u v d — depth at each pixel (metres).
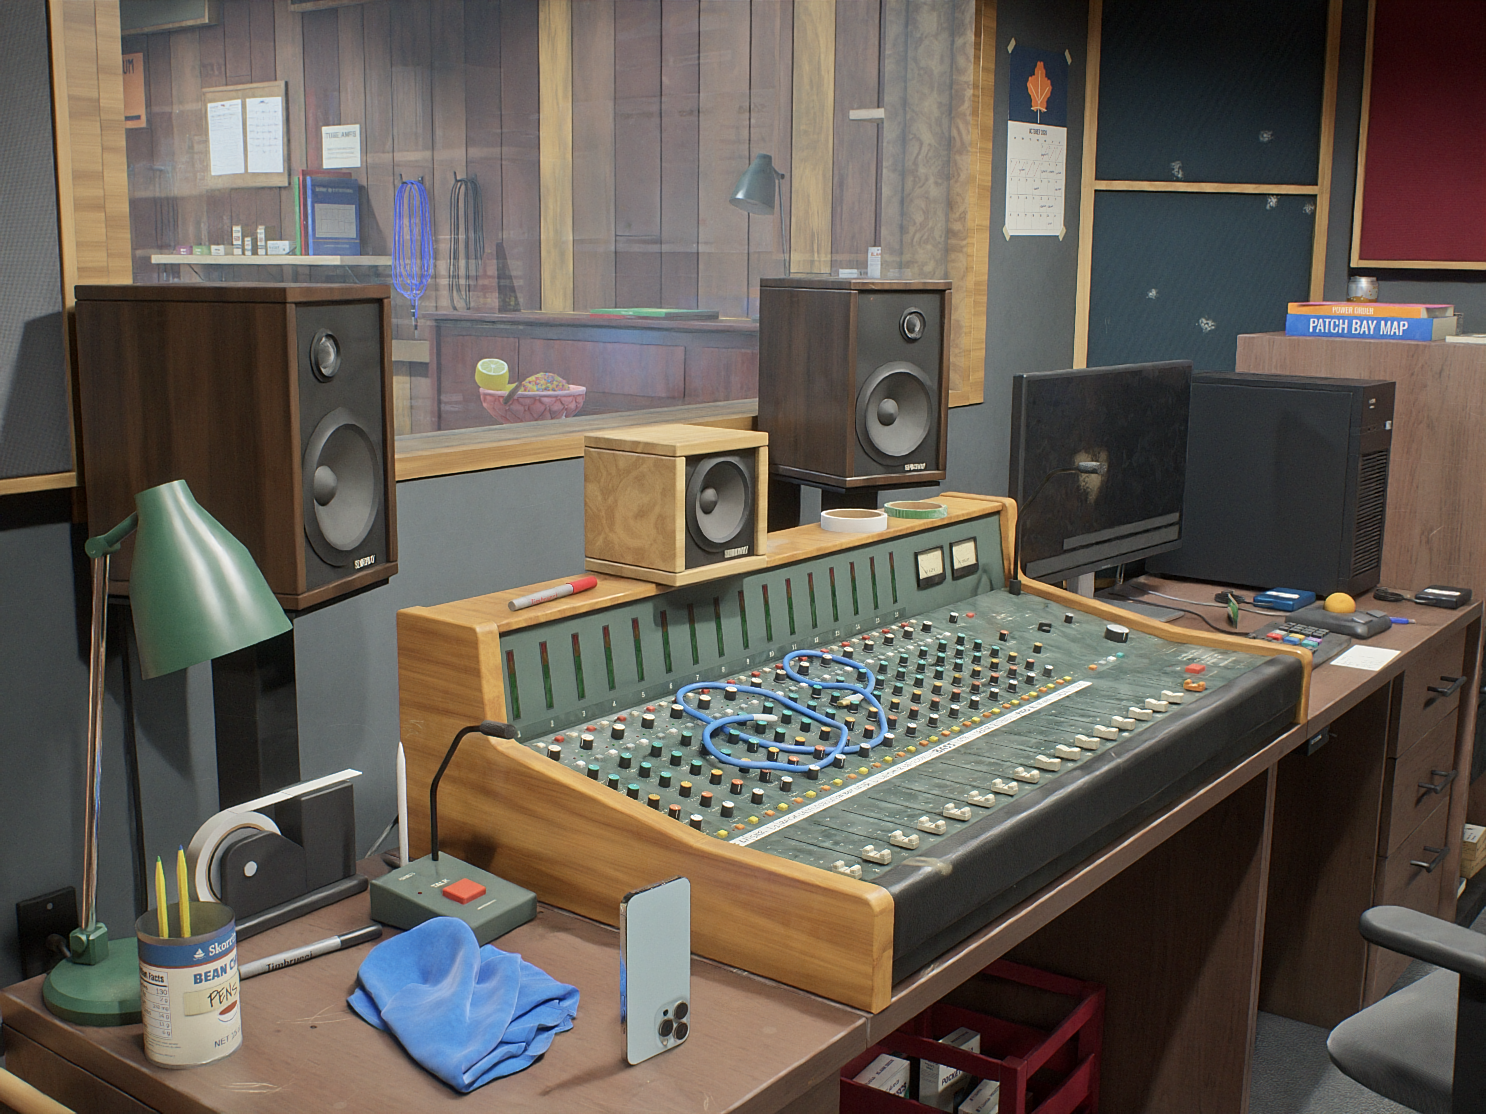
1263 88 3.766
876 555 2.235
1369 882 2.893
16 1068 1.411
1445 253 3.631
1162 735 1.873
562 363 4.854
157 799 1.949
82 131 1.760
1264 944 3.033
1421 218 3.652
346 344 1.725
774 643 2.044
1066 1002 2.586
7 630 1.768
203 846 1.500
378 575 1.808
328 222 5.792
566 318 4.775
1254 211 3.818
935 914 1.458
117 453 1.691
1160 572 3.312
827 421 2.611
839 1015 1.385
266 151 6.180
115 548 1.348
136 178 6.749
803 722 1.826
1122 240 3.788
